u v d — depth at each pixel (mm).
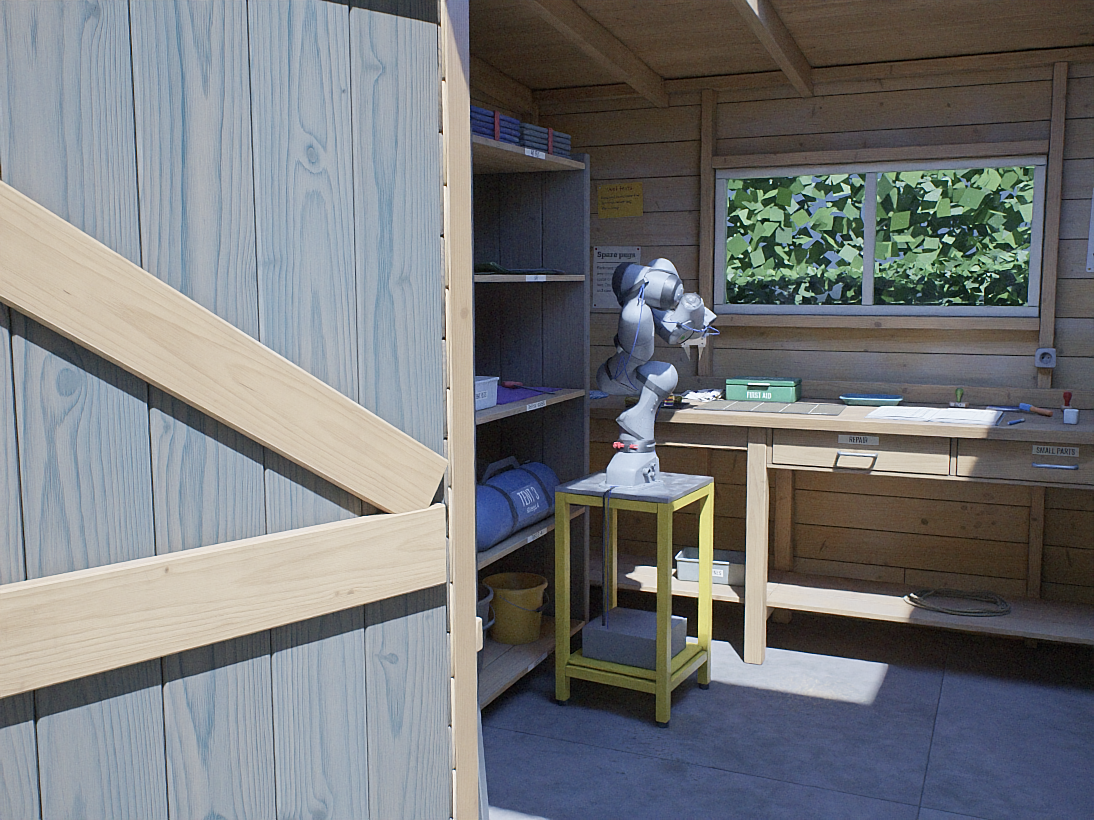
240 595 1228
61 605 1087
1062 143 3703
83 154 1086
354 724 1383
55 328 1064
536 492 3461
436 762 1487
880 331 4085
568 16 3338
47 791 1114
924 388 3950
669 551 3178
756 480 3694
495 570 3964
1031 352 3880
